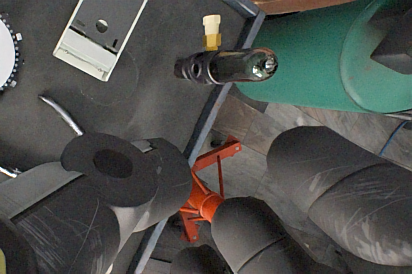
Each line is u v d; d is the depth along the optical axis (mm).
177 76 358
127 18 298
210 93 383
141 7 301
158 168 73
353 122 1726
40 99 312
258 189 1563
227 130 1434
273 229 74
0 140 305
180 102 371
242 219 77
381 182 55
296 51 868
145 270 1232
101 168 61
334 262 1840
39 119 315
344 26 750
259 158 1531
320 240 1787
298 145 65
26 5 294
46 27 303
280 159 67
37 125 316
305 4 578
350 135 1736
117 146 72
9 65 293
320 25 816
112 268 375
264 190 1579
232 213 79
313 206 61
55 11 304
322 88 822
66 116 305
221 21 372
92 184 55
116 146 72
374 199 54
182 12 352
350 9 769
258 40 1045
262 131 1509
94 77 328
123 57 336
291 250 70
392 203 53
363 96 768
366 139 1779
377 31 723
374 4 735
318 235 1777
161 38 348
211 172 1441
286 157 66
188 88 371
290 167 65
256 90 1109
